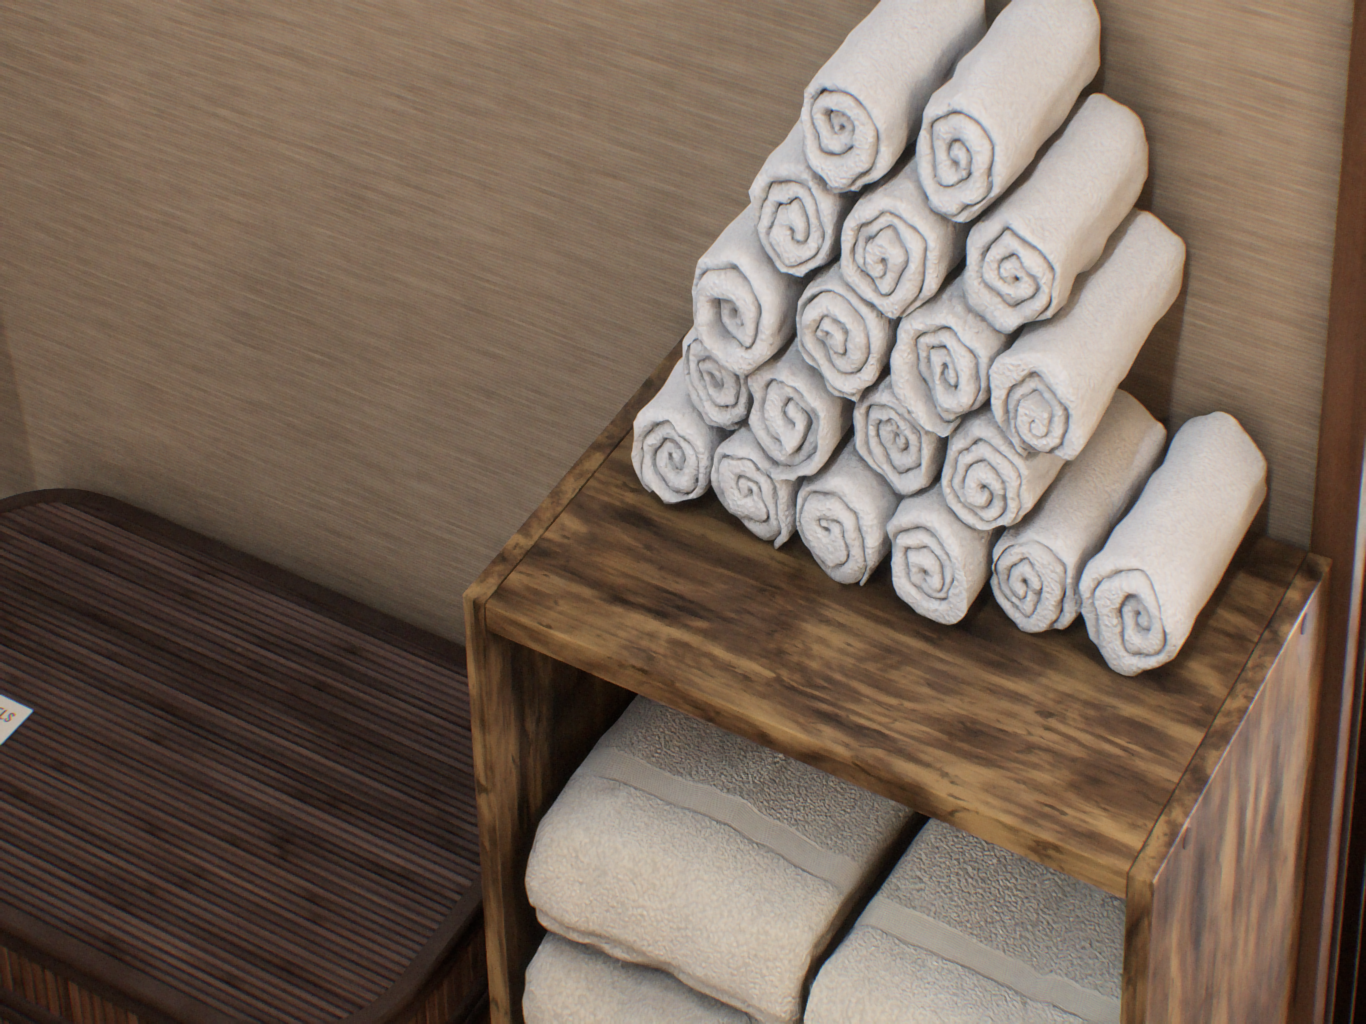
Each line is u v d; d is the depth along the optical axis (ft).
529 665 6.066
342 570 7.425
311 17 6.743
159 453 7.603
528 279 6.722
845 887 6.010
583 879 6.090
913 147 5.619
